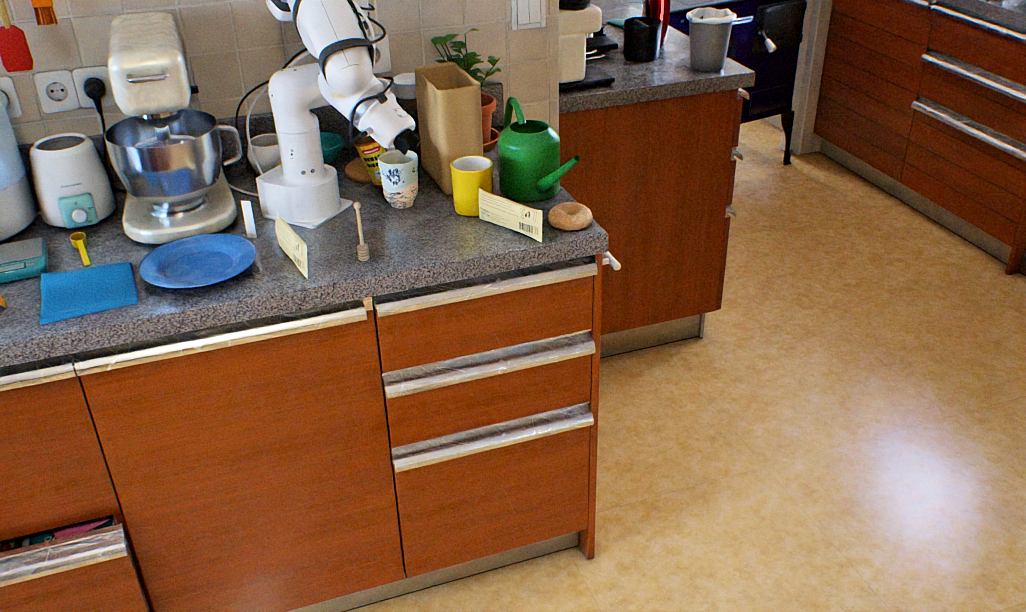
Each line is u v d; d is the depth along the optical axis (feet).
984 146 11.049
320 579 6.538
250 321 5.413
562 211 5.991
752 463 8.333
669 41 9.409
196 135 6.128
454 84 6.569
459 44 6.523
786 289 10.876
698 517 7.776
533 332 6.133
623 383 9.368
